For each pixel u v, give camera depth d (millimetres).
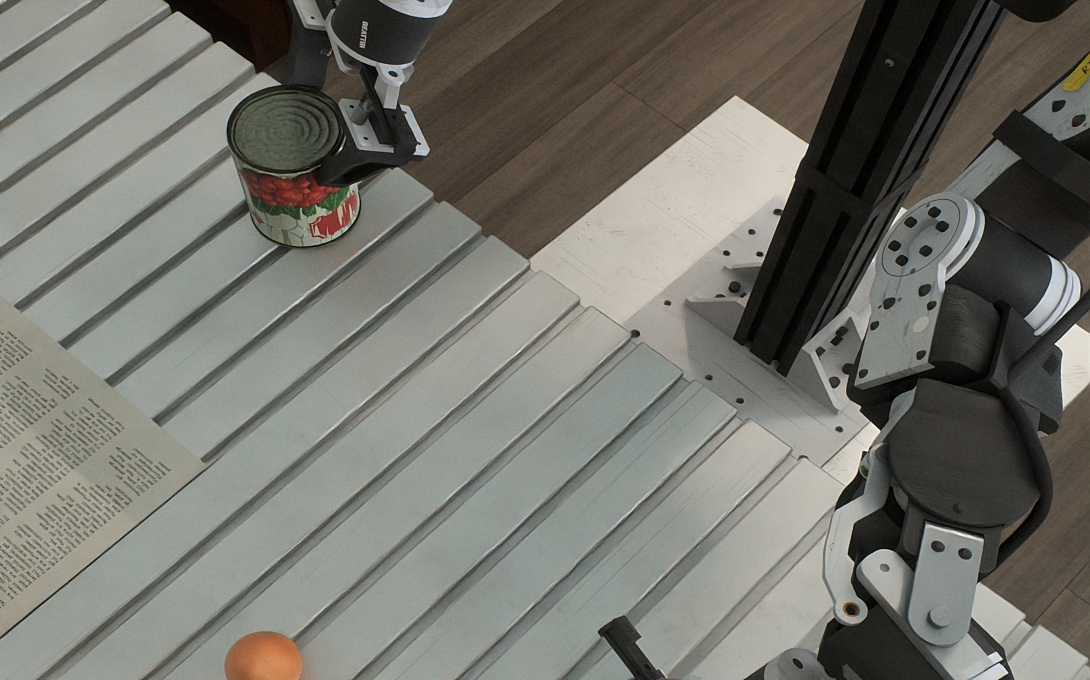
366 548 919
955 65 865
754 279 1318
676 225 1377
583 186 1946
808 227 1079
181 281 1002
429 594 907
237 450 947
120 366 973
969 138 1999
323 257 1014
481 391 984
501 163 1959
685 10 2086
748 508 951
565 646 894
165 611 897
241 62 1088
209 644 889
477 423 960
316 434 953
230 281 1004
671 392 987
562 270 1351
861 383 679
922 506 605
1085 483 1772
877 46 886
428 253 1018
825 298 1141
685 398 972
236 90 1076
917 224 717
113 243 1028
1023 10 725
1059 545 1735
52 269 1004
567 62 2039
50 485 932
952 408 630
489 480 942
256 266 1016
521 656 891
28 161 1044
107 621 897
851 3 2101
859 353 695
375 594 906
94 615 895
